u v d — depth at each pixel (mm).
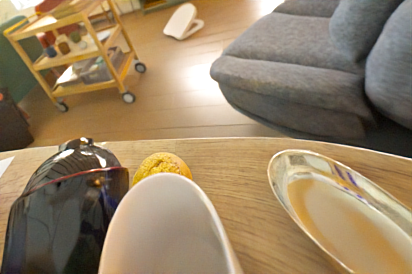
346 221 230
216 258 224
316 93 828
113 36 1909
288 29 1314
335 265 205
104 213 220
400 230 225
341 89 836
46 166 243
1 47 2191
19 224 219
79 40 2136
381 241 223
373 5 904
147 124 1648
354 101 823
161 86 1963
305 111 898
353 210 234
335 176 242
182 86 1857
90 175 225
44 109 2413
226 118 1441
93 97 2236
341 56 1039
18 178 407
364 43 970
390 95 761
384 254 220
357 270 215
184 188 203
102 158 250
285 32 1300
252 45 1307
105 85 1872
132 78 2254
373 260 218
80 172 229
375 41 968
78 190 217
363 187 231
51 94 2099
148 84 2061
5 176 426
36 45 2609
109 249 187
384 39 723
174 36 2706
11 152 475
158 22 3311
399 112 783
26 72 2454
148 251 223
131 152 353
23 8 5016
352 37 982
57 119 2158
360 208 234
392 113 803
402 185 247
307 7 1433
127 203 205
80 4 1732
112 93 2165
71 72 2330
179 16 2719
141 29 3332
